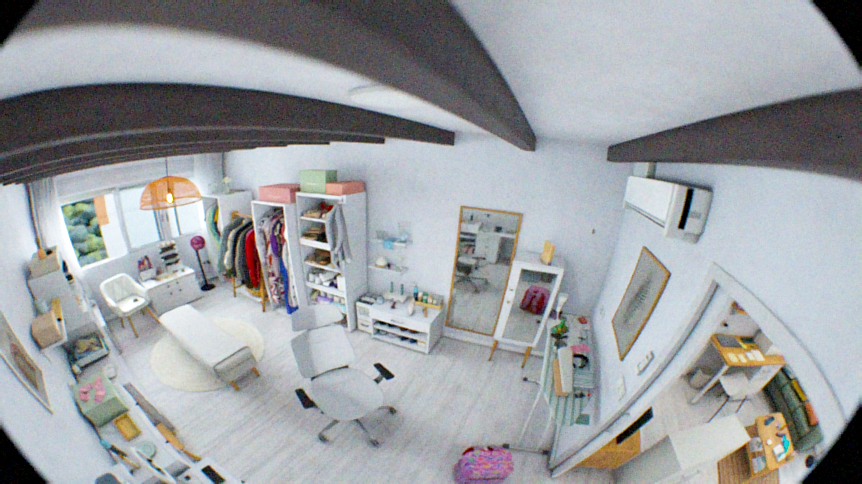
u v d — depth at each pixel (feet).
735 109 1.143
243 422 5.386
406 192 9.276
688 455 2.285
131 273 9.083
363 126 4.169
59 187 5.030
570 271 8.015
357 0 0.433
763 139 0.914
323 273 10.930
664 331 3.170
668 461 2.504
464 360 9.232
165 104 1.533
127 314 7.138
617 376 4.149
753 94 0.768
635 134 3.701
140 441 2.035
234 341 7.216
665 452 2.778
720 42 0.499
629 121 2.850
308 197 9.746
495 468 3.872
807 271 0.817
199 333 7.179
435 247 9.539
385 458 5.036
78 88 0.731
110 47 0.543
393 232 9.981
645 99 1.781
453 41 0.951
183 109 1.711
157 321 8.718
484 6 0.859
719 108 1.287
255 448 4.595
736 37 0.389
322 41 0.567
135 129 1.379
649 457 3.099
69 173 5.371
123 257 8.634
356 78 2.250
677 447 2.629
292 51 0.616
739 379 4.476
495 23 1.029
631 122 2.878
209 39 0.945
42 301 2.384
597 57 1.215
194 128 2.003
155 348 7.231
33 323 1.676
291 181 11.140
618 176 6.611
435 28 0.787
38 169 1.800
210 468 2.333
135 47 0.687
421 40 0.733
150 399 4.454
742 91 0.821
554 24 0.927
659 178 4.556
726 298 2.036
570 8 0.735
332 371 6.285
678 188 2.771
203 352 6.377
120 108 1.172
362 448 5.302
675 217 2.898
